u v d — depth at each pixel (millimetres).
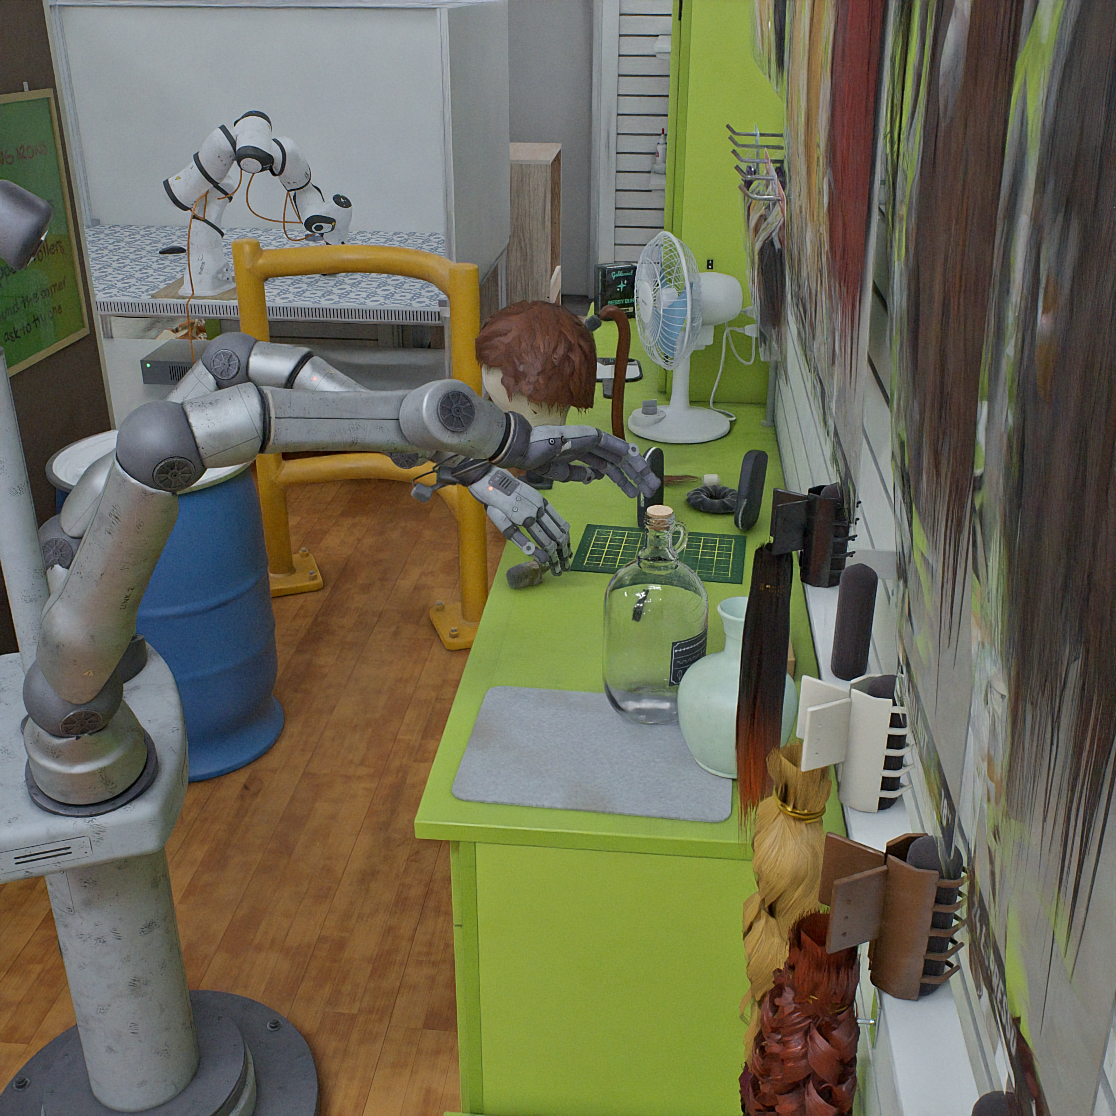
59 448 3057
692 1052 1483
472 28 4205
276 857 2717
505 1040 1505
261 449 1314
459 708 1582
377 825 2820
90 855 1548
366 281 4524
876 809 752
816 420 1843
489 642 1738
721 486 2209
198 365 1760
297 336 5706
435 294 4346
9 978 2388
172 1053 1936
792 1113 633
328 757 3063
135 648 1839
